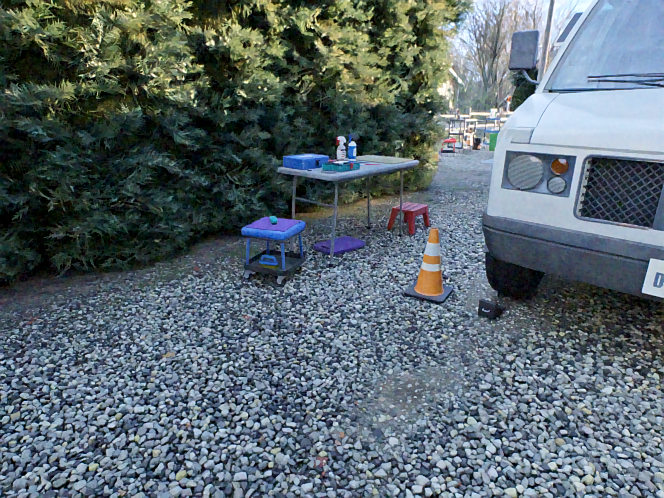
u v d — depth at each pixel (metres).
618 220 1.894
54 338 2.338
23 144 2.832
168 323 2.499
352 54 4.702
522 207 2.074
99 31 2.856
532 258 2.067
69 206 3.046
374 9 4.898
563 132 1.895
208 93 3.714
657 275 1.723
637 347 2.299
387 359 2.175
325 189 4.736
